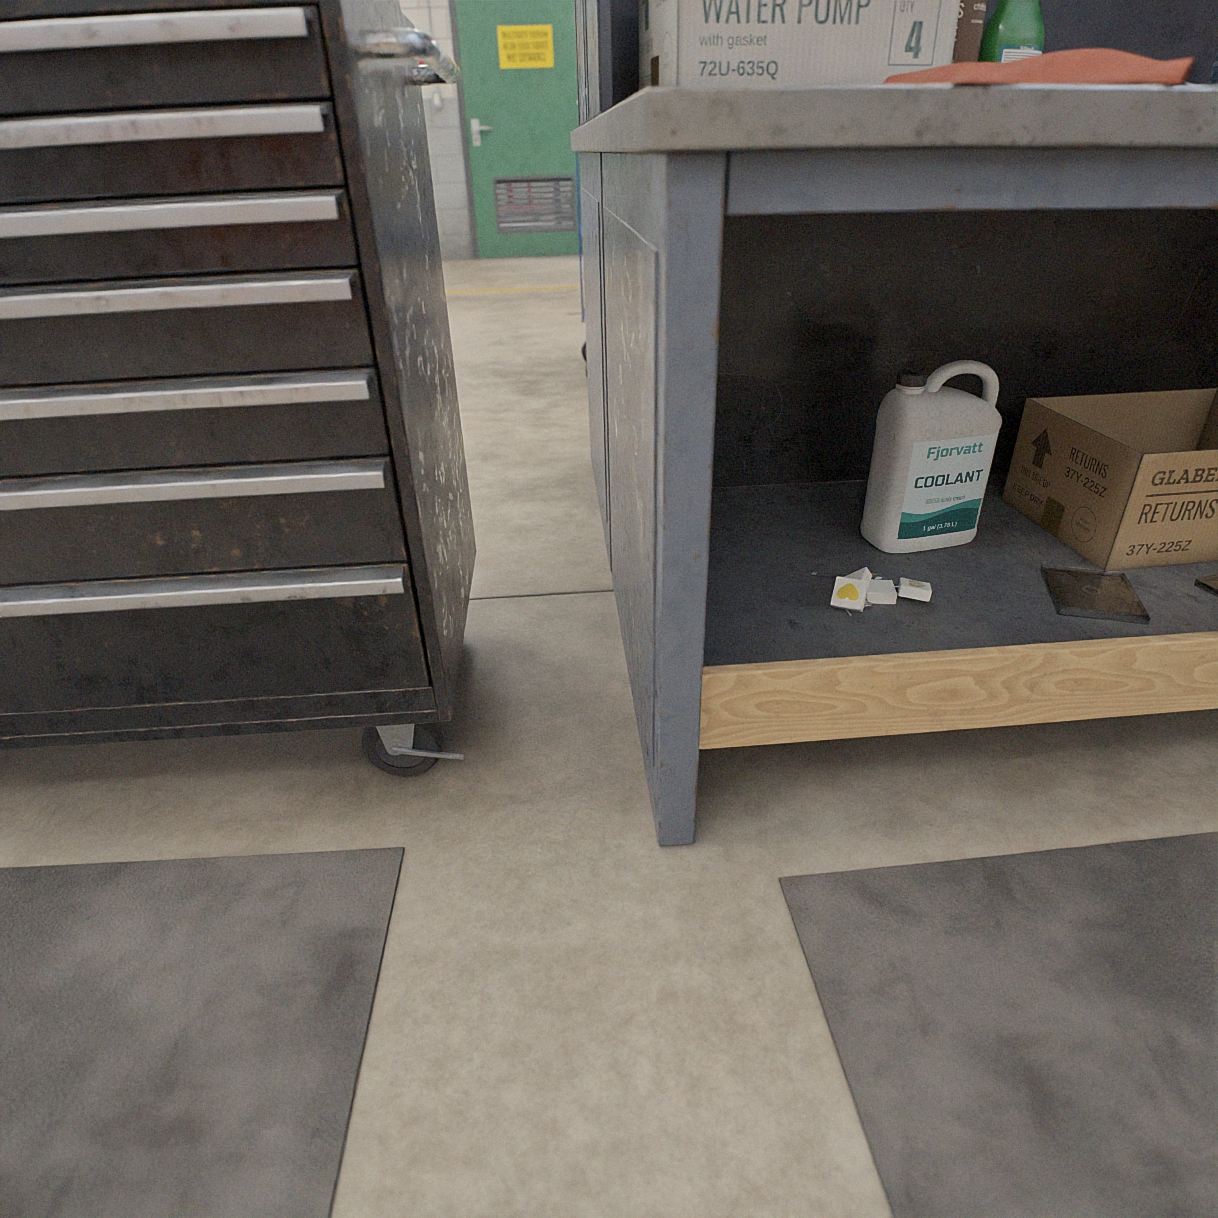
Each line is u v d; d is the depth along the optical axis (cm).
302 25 63.8
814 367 146.7
